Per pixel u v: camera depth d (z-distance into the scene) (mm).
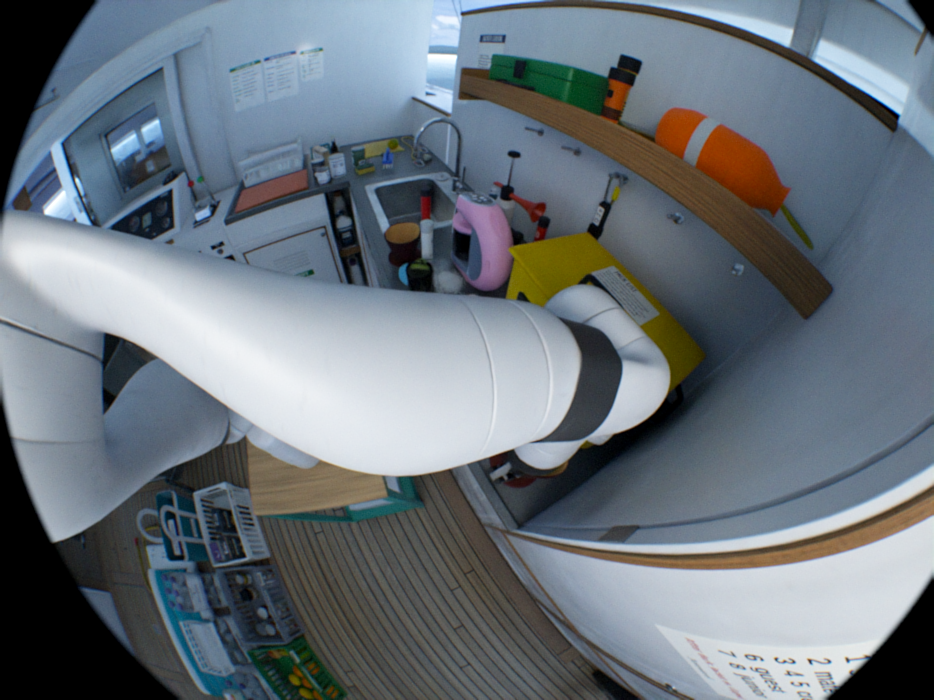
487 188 1171
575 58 561
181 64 480
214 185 1164
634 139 329
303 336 58
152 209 731
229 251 1076
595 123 371
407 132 1789
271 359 52
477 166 1181
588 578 222
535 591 653
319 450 63
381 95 1480
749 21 263
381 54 1257
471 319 94
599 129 370
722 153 282
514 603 861
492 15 708
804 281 194
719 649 59
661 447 338
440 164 1458
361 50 1170
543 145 801
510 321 104
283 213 1104
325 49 1041
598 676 508
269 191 1104
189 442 103
